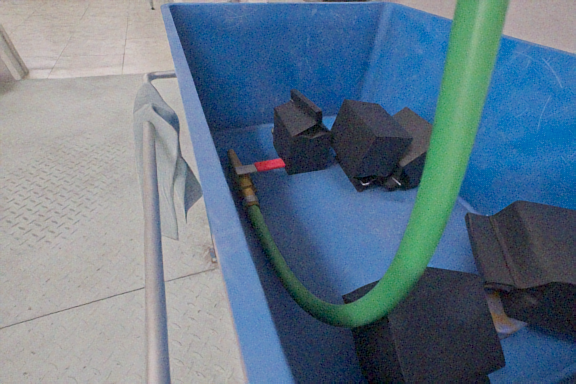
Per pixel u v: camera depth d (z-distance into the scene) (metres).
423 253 0.152
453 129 0.123
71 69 1.829
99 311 0.714
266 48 0.526
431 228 0.144
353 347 0.297
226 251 0.108
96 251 0.842
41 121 1.353
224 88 0.544
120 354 0.646
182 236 0.899
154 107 0.330
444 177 0.132
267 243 0.361
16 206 0.956
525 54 0.364
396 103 0.581
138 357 0.643
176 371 0.626
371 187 0.491
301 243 0.394
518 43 0.370
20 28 2.366
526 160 0.380
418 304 0.226
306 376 0.276
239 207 0.439
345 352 0.293
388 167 0.451
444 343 0.228
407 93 0.550
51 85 1.642
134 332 0.681
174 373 0.623
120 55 2.073
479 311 0.242
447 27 0.454
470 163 0.452
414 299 0.231
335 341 0.301
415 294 0.240
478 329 0.239
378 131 0.402
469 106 0.118
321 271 0.363
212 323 0.705
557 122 0.345
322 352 0.292
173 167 0.331
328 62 0.586
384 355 0.231
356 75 0.628
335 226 0.421
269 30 0.509
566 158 0.343
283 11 0.498
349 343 0.300
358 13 0.546
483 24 0.108
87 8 3.035
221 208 0.125
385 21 0.568
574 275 0.238
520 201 0.306
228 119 0.586
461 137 0.123
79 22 2.629
